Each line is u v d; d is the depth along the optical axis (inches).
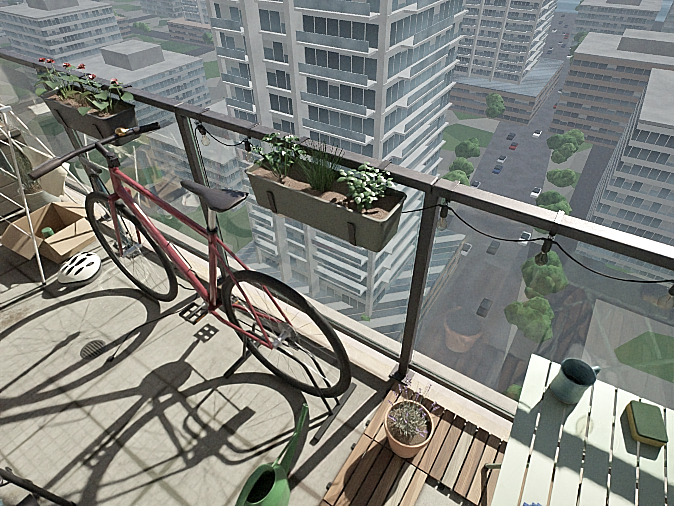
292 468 63.93
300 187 53.84
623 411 40.36
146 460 65.17
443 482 61.29
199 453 65.88
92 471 64.03
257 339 66.56
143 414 71.06
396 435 60.92
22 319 87.84
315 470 63.65
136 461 65.06
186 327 85.52
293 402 72.35
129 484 62.51
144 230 73.53
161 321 86.85
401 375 75.79
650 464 36.56
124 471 63.96
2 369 78.40
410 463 63.67
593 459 36.97
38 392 74.58
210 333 84.23
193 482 62.59
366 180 48.85
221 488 61.89
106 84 76.85
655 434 37.34
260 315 71.26
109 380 76.25
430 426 62.04
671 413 40.12
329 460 64.76
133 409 71.79
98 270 97.42
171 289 81.24
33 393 74.44
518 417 40.07
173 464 64.65
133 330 84.90
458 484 61.05
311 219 54.36
